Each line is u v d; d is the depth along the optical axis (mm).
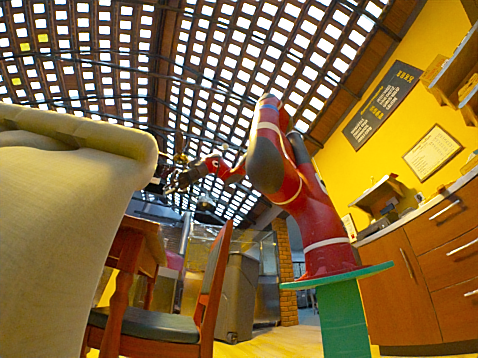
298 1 1574
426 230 637
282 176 441
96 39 1981
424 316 459
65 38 1623
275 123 530
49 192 115
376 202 1511
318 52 1920
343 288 286
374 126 1676
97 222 161
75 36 1707
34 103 1892
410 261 673
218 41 2341
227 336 1395
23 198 91
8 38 914
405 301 601
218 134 3405
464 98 560
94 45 2035
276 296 2608
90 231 146
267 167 423
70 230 114
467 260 373
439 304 418
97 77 2510
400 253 753
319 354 891
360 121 1909
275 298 2578
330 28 1657
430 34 881
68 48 1774
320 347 1042
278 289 2711
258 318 2259
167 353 303
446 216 543
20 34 1036
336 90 2123
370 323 735
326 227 381
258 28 2002
